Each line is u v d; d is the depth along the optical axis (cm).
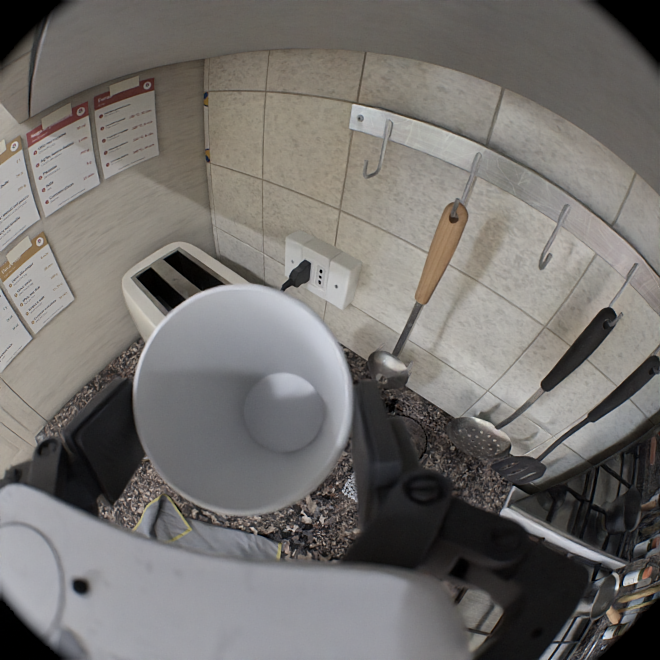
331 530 38.9
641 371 16.5
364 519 6.6
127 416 8.7
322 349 11.2
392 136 23.6
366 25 8.1
